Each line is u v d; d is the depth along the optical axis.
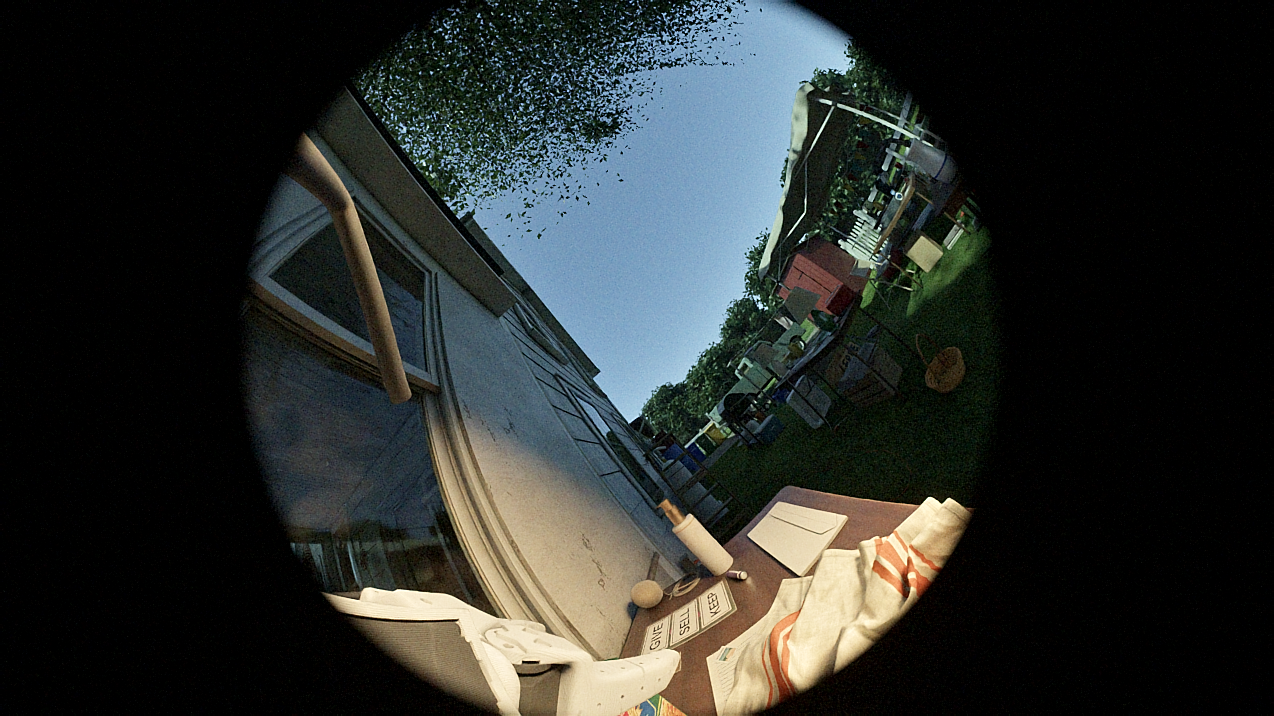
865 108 1.112
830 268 4.241
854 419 1.344
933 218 1.128
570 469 0.877
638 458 2.859
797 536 0.240
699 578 0.343
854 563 0.113
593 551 0.524
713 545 0.347
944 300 0.726
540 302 5.755
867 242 3.607
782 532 0.282
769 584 0.196
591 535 0.591
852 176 2.099
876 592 0.056
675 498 2.711
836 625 0.066
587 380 4.408
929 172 0.237
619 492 1.256
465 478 0.432
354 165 0.449
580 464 1.011
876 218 2.134
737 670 0.084
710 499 2.357
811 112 1.168
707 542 0.351
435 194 1.071
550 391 1.719
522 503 0.474
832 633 0.061
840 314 1.284
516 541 0.354
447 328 0.758
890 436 0.793
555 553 0.410
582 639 0.231
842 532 0.171
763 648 0.089
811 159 2.135
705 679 0.092
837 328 1.180
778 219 2.123
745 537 0.377
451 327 0.797
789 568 0.194
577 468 0.945
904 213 2.094
